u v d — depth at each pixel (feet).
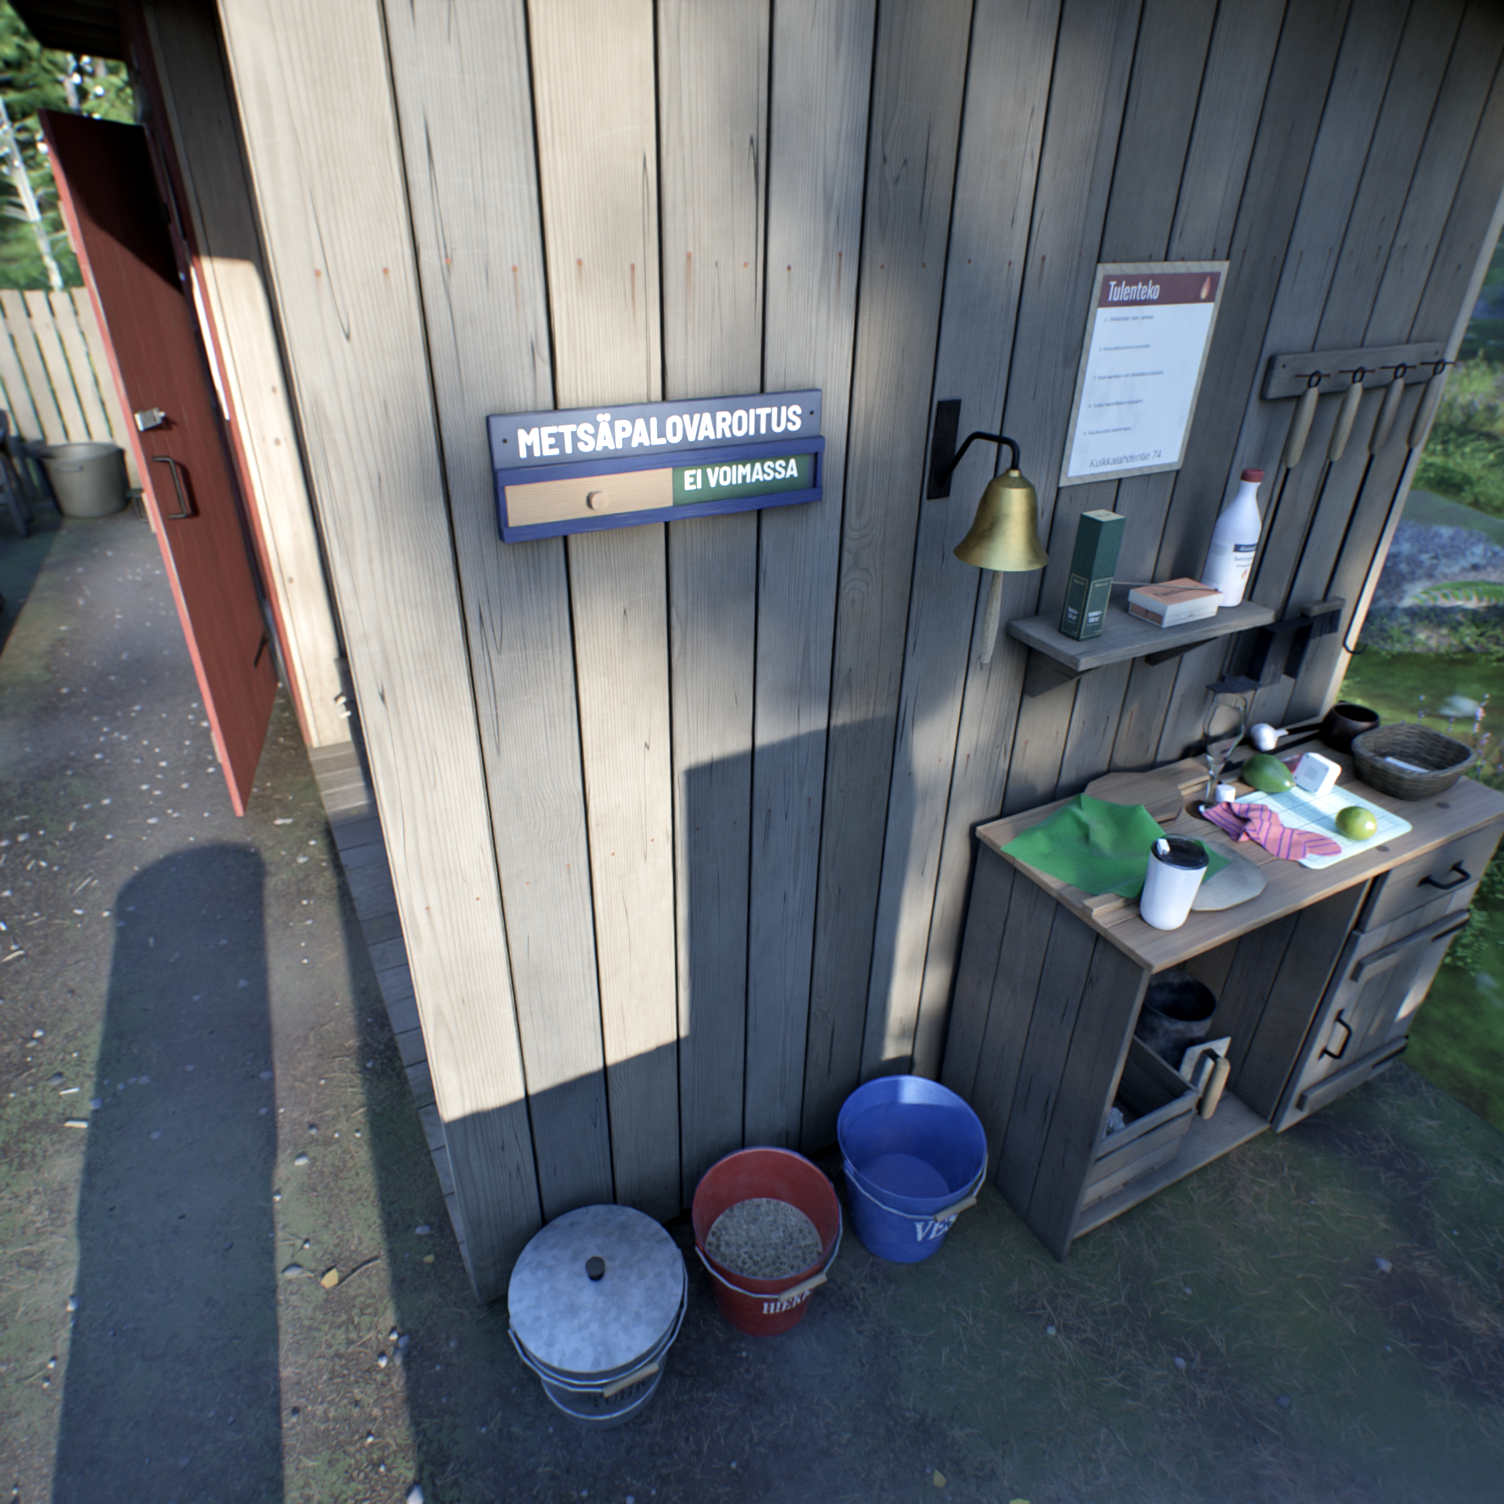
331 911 9.301
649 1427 5.511
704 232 3.735
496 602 4.003
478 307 3.480
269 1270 6.253
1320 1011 6.506
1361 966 6.268
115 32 15.287
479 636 4.034
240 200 9.157
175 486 9.062
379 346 3.388
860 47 3.702
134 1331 5.912
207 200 9.043
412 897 4.440
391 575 3.755
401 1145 7.076
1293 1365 5.868
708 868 5.228
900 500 4.740
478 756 4.283
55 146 7.471
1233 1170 7.025
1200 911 5.376
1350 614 7.116
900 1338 5.959
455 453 3.666
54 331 19.124
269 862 9.935
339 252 3.211
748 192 3.746
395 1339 5.898
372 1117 7.285
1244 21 4.450
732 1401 5.634
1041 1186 6.364
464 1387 5.674
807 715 5.075
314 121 3.028
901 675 5.300
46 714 12.529
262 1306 6.055
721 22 3.440
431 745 4.150
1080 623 5.191
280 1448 5.385
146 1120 7.220
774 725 4.999
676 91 3.471
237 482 14.847
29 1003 8.207
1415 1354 5.936
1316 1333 6.036
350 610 3.741
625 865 4.947
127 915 9.194
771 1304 5.663
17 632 14.705
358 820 10.604
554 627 4.175
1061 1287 6.245
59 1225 6.493
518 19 3.158
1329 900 6.250
